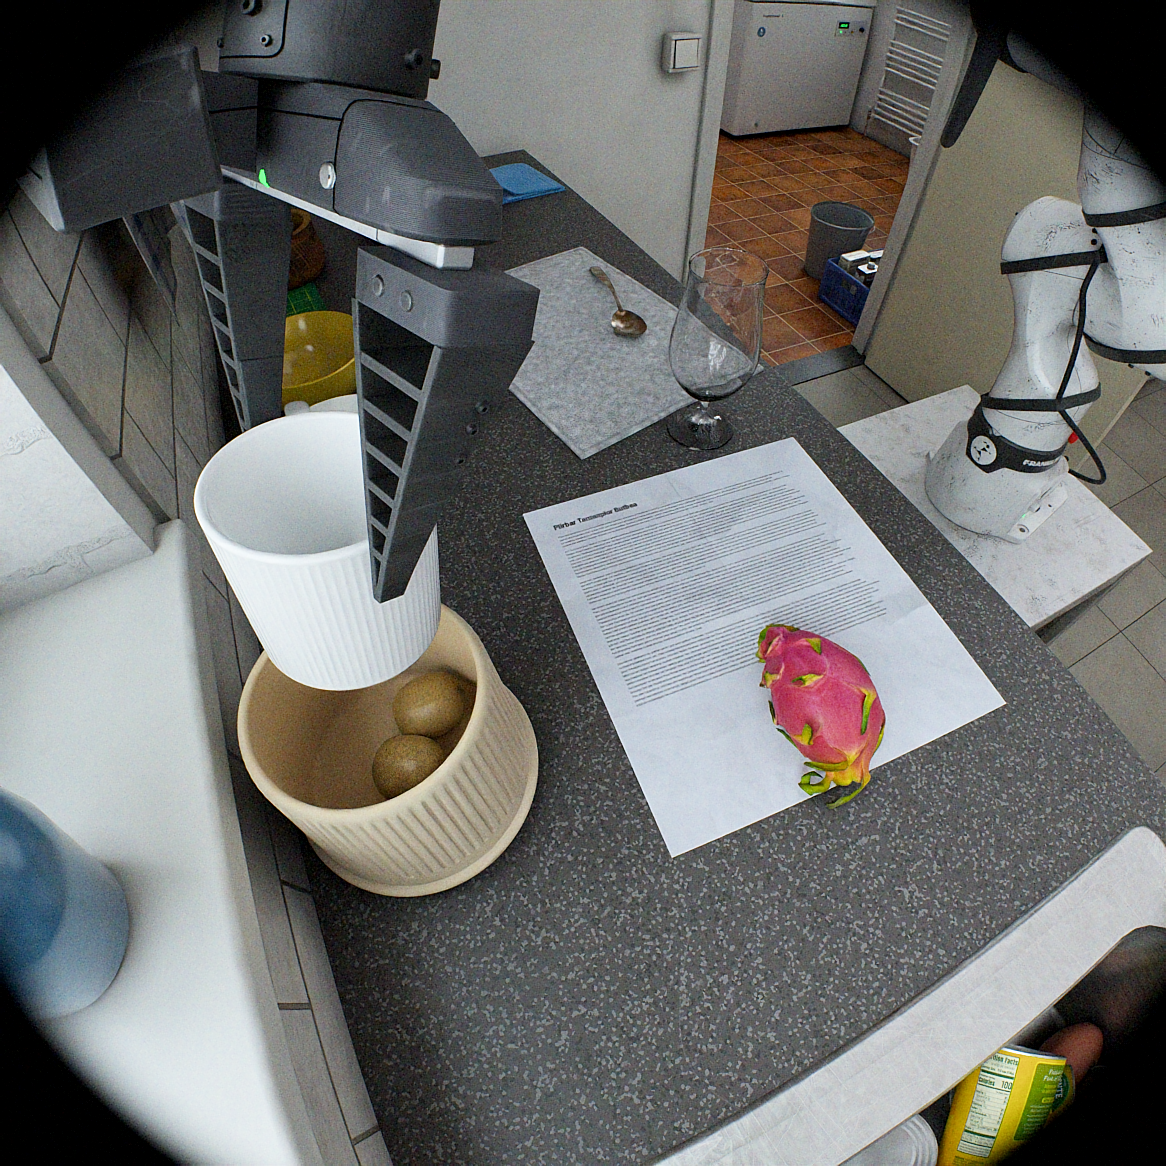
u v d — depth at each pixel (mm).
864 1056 337
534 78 1066
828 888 398
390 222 124
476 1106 329
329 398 634
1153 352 504
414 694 402
